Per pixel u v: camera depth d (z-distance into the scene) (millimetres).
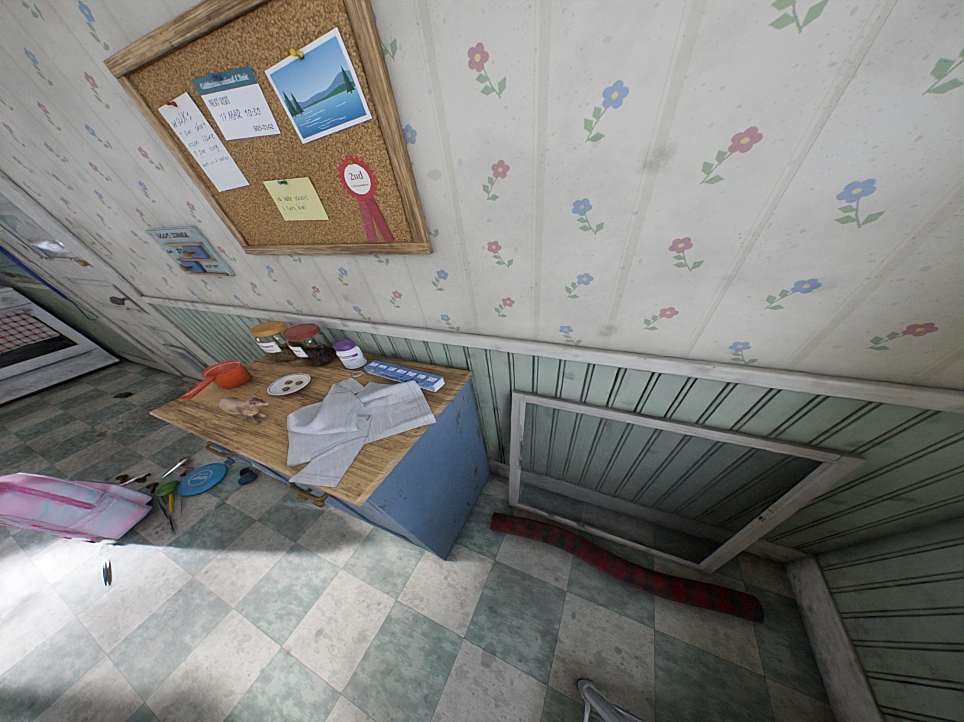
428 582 912
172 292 1125
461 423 794
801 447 525
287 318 890
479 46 316
